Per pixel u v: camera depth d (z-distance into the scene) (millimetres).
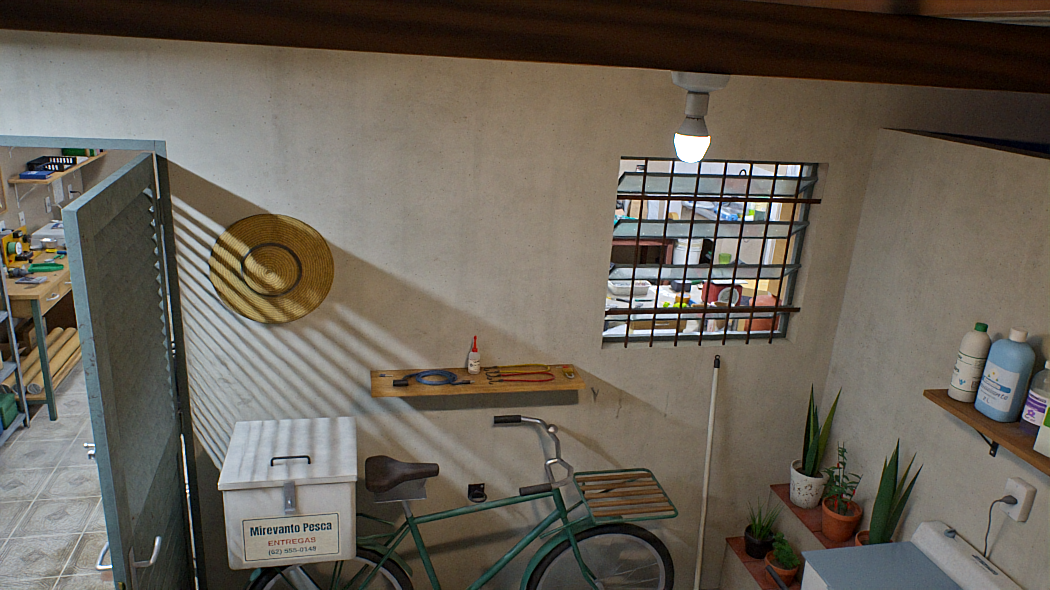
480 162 2780
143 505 2274
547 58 1229
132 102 2461
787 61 1322
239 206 2643
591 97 2790
